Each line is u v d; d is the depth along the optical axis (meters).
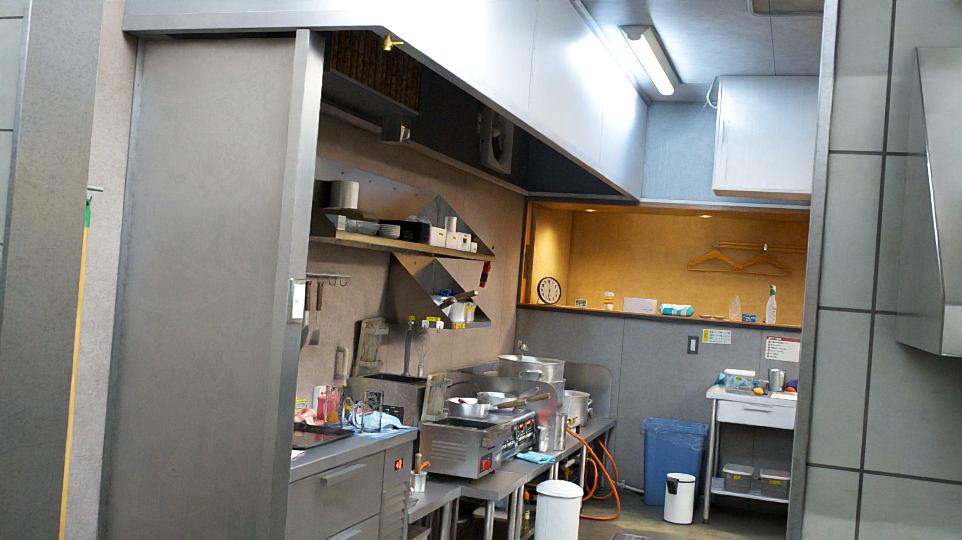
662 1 4.193
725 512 5.937
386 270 4.482
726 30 4.562
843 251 0.882
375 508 3.119
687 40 4.796
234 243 2.619
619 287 7.627
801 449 0.881
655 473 5.977
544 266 7.026
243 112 2.627
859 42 0.884
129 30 2.649
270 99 2.601
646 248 7.569
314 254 3.806
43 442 1.276
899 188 0.868
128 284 2.730
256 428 2.573
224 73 2.653
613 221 7.664
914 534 0.852
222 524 2.596
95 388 2.653
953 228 0.848
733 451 6.106
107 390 2.701
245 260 2.606
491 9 3.193
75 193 1.301
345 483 2.892
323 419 3.370
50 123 1.249
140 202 2.728
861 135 0.881
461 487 3.916
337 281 4.013
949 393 0.848
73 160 1.293
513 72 3.476
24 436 1.243
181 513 2.640
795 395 5.704
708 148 6.235
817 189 0.886
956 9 0.858
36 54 1.217
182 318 2.665
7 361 1.207
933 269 0.647
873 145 0.877
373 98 3.704
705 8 4.243
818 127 0.888
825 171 0.884
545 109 3.931
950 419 0.847
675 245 7.495
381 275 4.432
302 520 2.647
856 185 0.880
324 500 2.767
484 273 4.972
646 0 4.197
